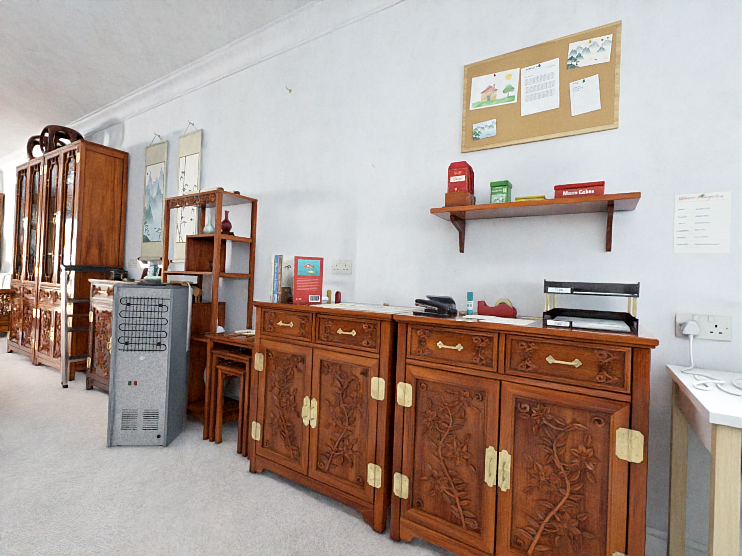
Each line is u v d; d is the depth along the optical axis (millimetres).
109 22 2359
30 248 3918
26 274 3838
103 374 2790
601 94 1414
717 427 779
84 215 3197
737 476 760
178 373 2114
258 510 1496
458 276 1717
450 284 1736
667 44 1324
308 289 1735
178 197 2445
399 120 1915
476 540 1189
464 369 1228
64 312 2966
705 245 1250
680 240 1286
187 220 2903
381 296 1940
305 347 1615
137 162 3418
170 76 2956
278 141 2402
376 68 2003
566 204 1306
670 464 1226
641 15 1368
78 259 3159
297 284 1722
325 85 2198
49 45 2627
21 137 4510
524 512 1123
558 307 1487
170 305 2000
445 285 1750
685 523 1185
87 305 3234
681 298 1280
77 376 3272
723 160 1233
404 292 1867
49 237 3640
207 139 2830
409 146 1878
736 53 1224
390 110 1947
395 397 1366
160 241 3112
